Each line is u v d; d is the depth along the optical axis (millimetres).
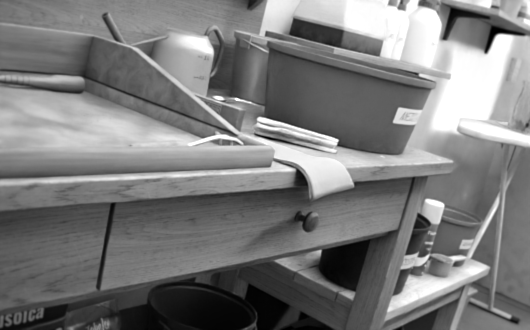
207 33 1447
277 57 1274
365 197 1229
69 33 1100
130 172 733
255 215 985
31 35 1046
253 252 1010
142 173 746
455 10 2548
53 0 1224
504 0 2515
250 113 1376
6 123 798
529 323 3113
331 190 992
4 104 898
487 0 2428
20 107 904
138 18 1394
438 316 2178
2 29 1002
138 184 732
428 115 2696
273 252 1052
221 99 1413
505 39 3109
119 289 844
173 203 843
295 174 959
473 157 3241
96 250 767
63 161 659
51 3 1223
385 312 1465
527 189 3365
